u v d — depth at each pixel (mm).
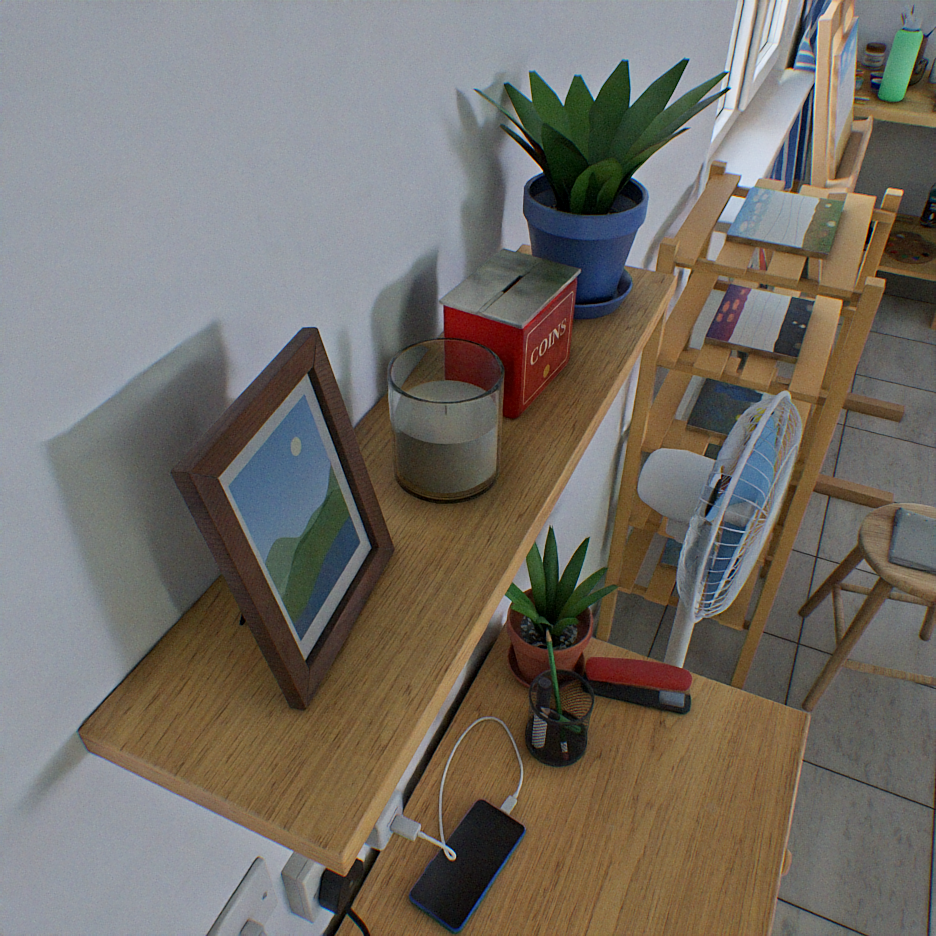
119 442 450
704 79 1632
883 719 2113
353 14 535
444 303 664
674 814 1079
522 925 978
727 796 1098
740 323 1788
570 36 900
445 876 1010
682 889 1010
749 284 1947
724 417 1910
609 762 1133
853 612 2369
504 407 694
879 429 2990
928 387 3184
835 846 1872
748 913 990
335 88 539
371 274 649
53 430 407
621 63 798
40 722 454
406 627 537
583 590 1158
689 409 2993
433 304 769
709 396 1970
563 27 874
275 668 471
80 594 455
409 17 597
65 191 376
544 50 844
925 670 2224
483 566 577
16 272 364
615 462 1917
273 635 457
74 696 473
